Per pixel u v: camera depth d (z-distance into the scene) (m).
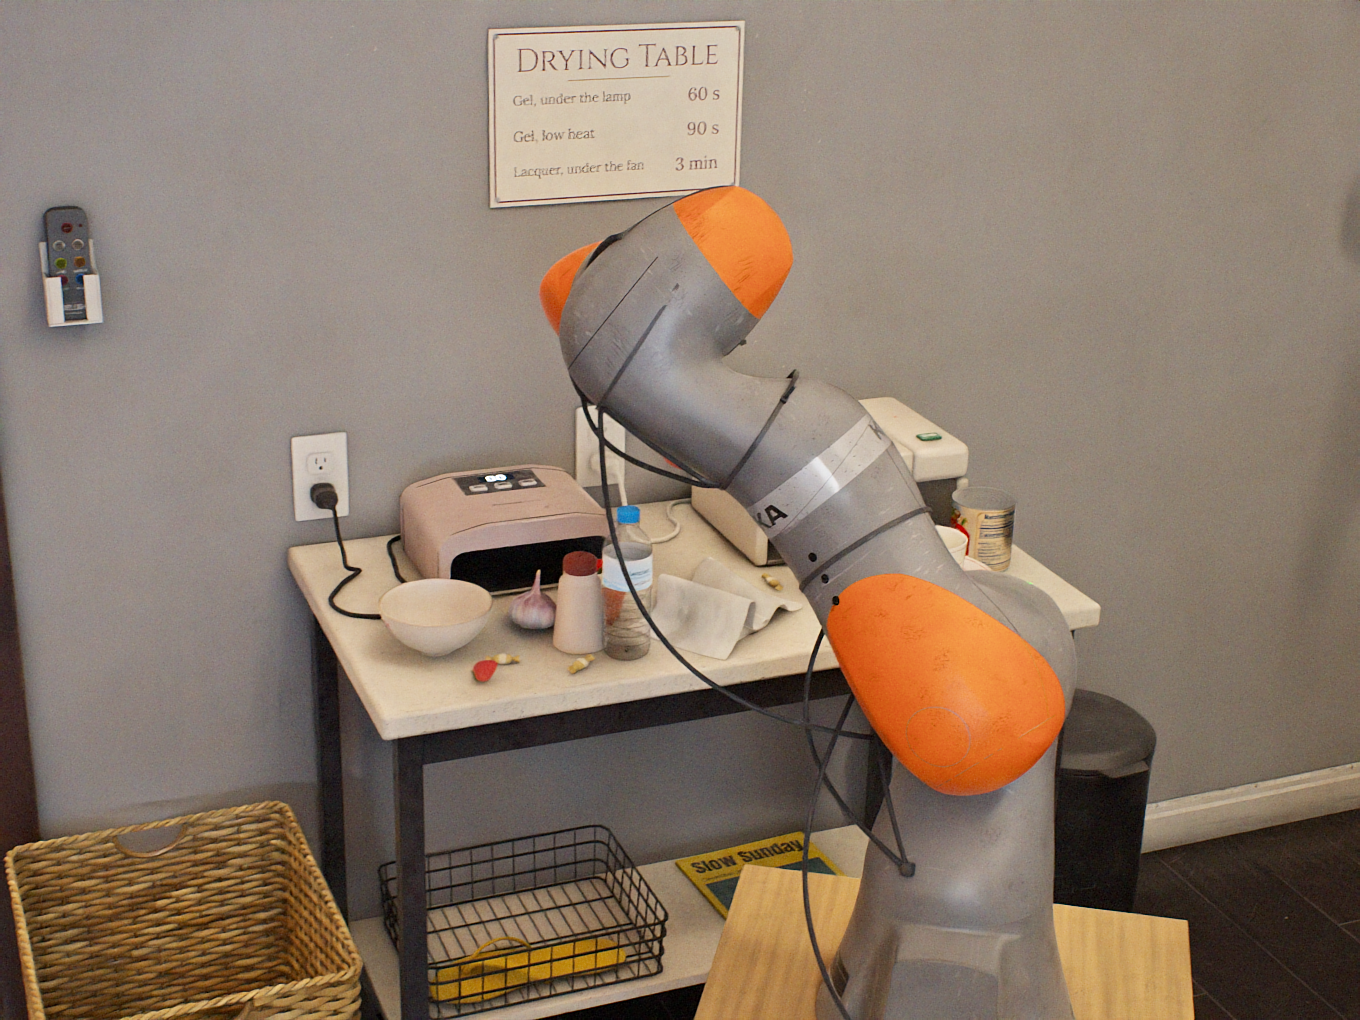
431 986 2.603
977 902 1.727
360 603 2.393
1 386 2.361
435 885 2.835
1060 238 2.845
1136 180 2.859
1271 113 2.905
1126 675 3.184
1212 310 2.991
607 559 2.221
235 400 2.474
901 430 2.617
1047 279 2.861
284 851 2.646
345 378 2.518
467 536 2.369
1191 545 3.139
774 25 2.567
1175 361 2.999
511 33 2.437
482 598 2.293
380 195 2.451
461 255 2.518
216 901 2.637
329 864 2.683
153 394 2.433
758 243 1.674
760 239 1.676
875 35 2.625
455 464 2.616
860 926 1.805
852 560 1.657
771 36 2.570
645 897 2.833
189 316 2.415
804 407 1.673
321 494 2.517
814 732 2.991
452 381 2.573
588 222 2.566
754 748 2.960
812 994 1.899
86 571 2.480
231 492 2.514
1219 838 3.368
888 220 2.730
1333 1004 2.935
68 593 2.481
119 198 2.336
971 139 2.734
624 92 2.518
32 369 2.368
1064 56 2.743
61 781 2.566
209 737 2.622
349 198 2.438
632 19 2.493
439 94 2.434
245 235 2.406
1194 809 3.328
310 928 2.536
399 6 2.379
